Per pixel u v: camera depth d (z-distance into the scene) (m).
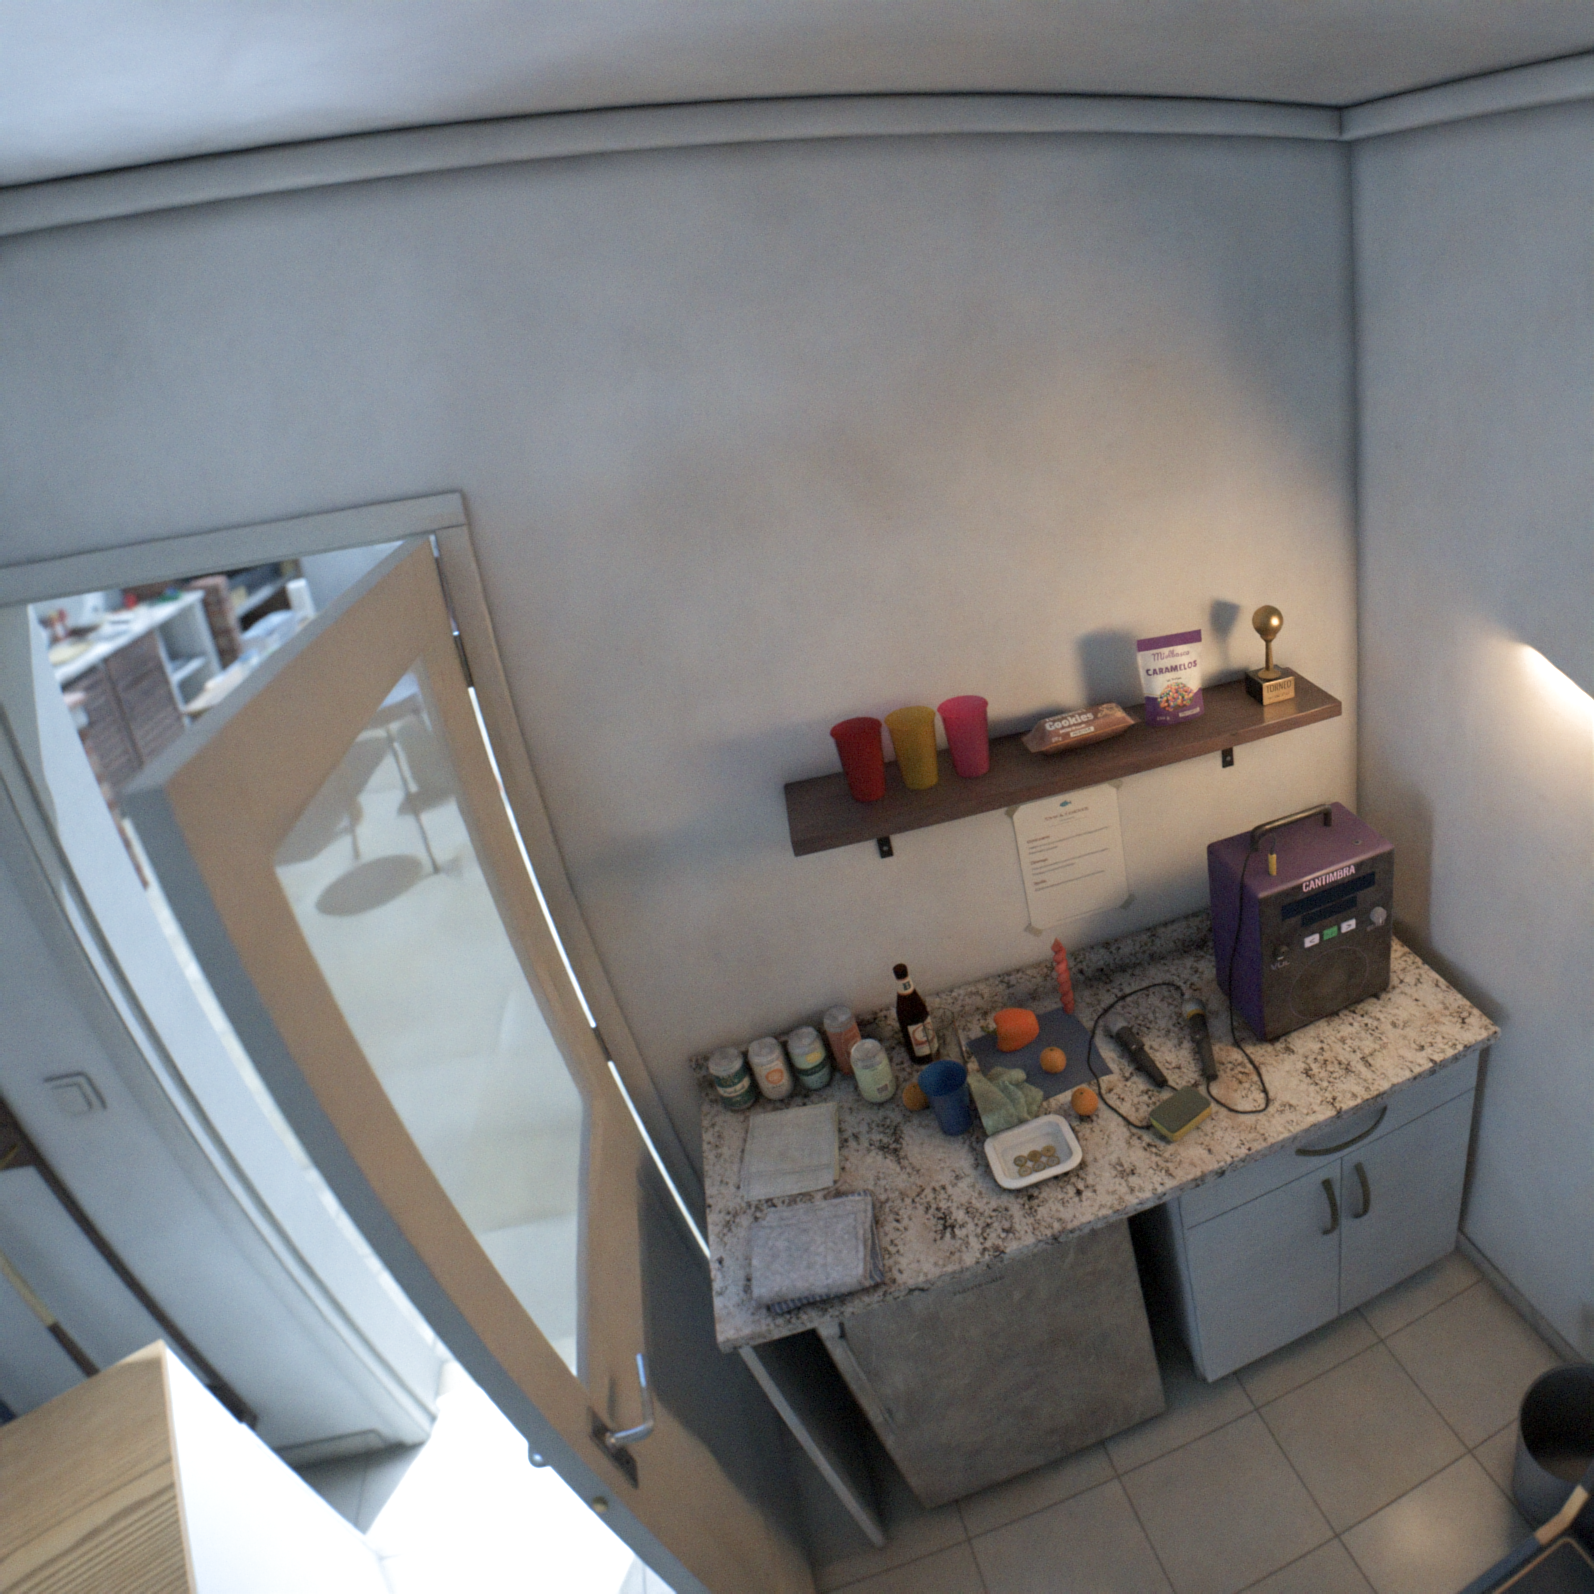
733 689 1.422
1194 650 1.722
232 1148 1.067
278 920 0.556
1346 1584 1.242
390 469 1.092
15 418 0.776
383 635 0.914
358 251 1.012
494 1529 1.115
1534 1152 1.713
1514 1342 1.739
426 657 1.069
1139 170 1.591
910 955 1.668
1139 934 1.907
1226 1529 1.354
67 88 0.515
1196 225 1.666
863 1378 1.143
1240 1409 1.616
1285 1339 1.688
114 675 3.369
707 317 1.296
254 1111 1.173
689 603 1.363
